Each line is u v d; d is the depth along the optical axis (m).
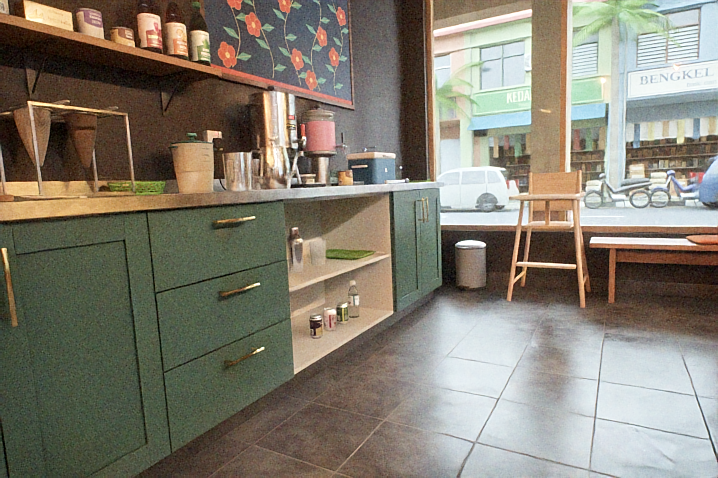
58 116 1.479
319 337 2.280
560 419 1.646
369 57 3.448
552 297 3.309
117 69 1.732
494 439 1.538
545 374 2.026
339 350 2.302
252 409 1.758
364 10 3.364
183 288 1.380
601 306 3.031
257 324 1.669
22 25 1.282
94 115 1.514
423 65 3.885
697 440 1.482
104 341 1.179
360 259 2.509
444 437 1.563
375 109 3.553
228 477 1.396
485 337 2.533
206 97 2.106
